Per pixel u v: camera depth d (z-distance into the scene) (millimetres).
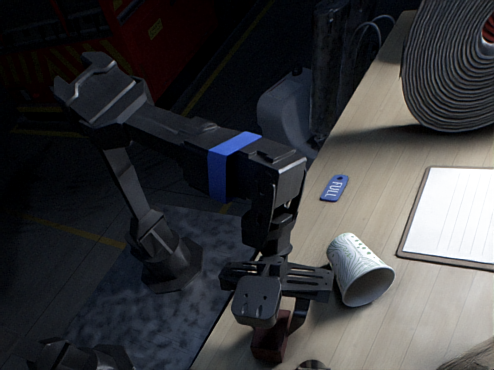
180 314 690
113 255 2009
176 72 2483
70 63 2433
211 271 716
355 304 419
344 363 395
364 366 386
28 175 2887
